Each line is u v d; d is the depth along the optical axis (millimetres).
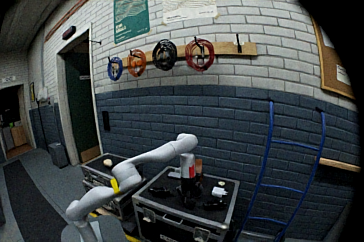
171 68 941
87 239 763
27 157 3105
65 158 2541
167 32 925
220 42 759
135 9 951
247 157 952
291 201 816
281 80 654
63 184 2006
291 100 656
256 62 704
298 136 693
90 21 1253
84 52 2359
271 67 661
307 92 567
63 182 2058
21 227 1101
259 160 907
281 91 680
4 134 3405
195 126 1101
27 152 3479
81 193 1817
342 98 390
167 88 1109
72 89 2221
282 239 750
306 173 707
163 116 1216
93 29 1272
